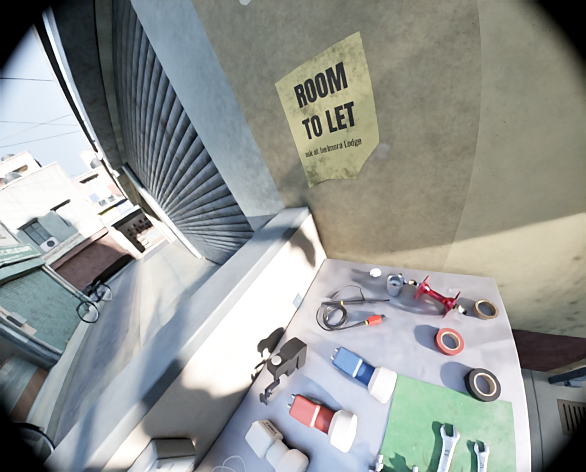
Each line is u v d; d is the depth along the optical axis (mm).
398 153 254
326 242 548
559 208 123
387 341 281
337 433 155
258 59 241
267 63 242
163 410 149
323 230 514
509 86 97
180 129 648
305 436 190
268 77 263
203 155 702
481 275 292
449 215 267
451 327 240
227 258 1887
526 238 185
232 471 155
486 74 106
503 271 249
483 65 102
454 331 221
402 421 162
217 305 245
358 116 246
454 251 305
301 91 259
